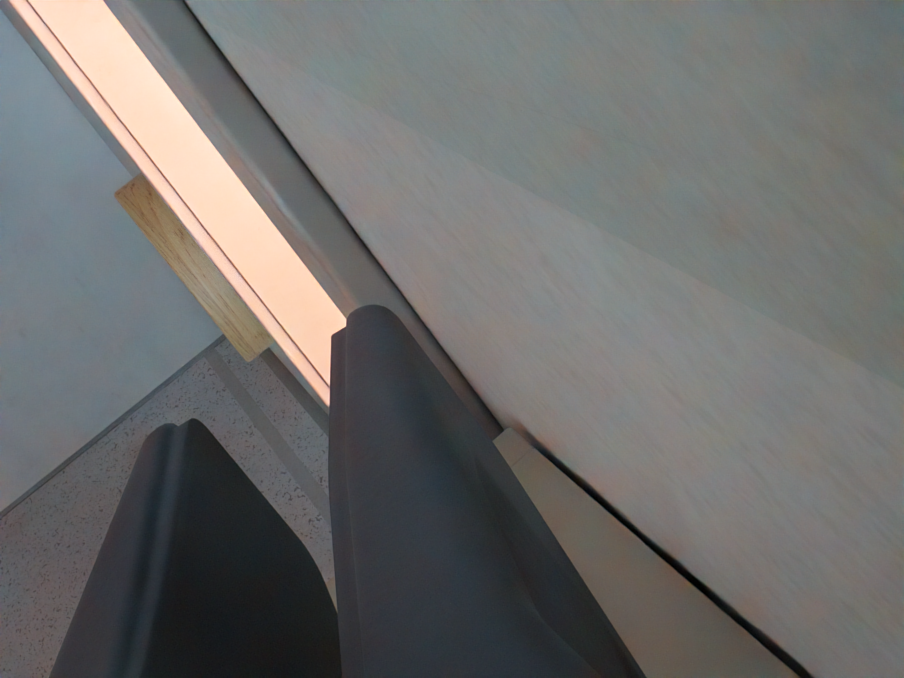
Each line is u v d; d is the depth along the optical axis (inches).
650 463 13.03
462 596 2.40
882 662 10.66
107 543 3.13
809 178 5.93
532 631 2.27
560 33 7.30
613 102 7.32
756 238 6.91
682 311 8.83
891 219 5.54
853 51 4.92
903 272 5.77
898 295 5.96
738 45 5.65
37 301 121.73
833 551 9.67
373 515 2.71
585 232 9.49
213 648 2.97
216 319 76.84
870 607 9.85
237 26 16.16
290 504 100.96
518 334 14.27
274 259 63.04
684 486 12.43
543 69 7.92
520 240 11.31
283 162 19.05
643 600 15.23
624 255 9.07
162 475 3.28
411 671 2.32
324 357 64.23
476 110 9.74
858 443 7.69
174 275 125.37
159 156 60.96
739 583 13.36
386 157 13.81
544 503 17.33
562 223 9.84
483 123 9.82
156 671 2.77
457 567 2.47
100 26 59.64
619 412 12.63
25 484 122.86
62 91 120.74
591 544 16.33
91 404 124.07
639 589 15.38
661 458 12.45
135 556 3.03
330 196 19.33
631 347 10.60
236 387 118.26
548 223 10.18
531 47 7.84
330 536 95.50
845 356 6.97
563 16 7.09
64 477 121.79
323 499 99.00
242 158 18.91
